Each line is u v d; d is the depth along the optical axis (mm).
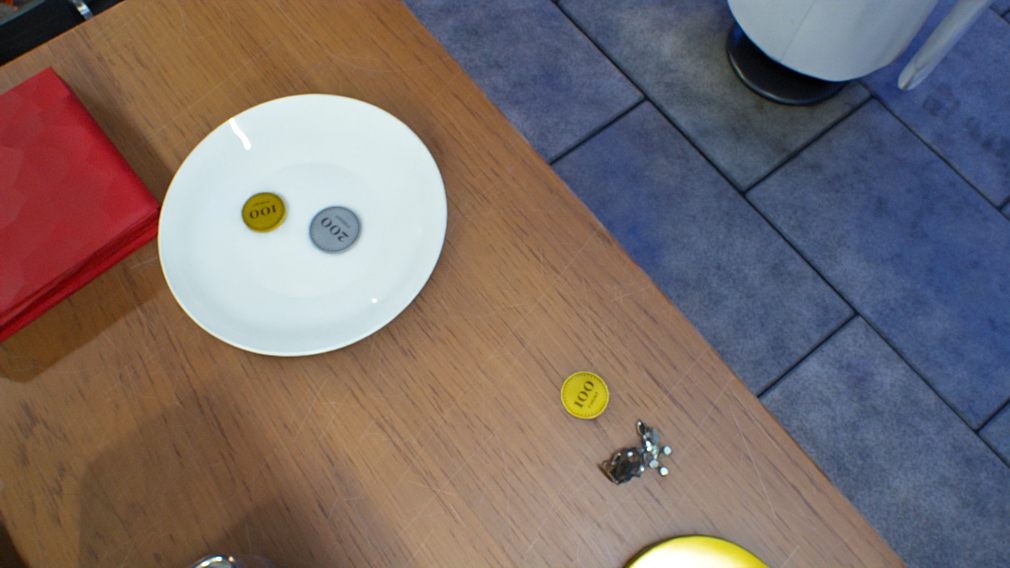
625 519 356
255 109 411
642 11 1645
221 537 351
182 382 377
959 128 1547
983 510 1276
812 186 1495
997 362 1370
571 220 411
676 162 1511
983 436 1323
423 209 398
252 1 462
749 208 1476
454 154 425
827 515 357
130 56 447
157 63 445
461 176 420
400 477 361
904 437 1319
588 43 1613
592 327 389
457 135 429
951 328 1392
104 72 442
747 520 356
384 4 462
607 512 357
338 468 363
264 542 350
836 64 1405
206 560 291
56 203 389
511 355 384
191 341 384
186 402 373
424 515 355
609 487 361
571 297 395
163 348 383
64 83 430
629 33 1623
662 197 1483
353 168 414
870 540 353
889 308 1405
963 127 1548
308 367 380
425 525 354
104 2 632
